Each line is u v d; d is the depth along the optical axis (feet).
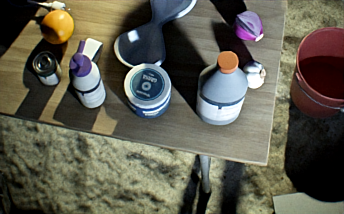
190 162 6.421
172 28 4.424
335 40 6.541
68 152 6.375
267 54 4.369
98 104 4.043
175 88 4.186
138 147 6.464
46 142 6.411
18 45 4.265
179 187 6.274
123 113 4.066
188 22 4.458
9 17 4.375
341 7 7.552
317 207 6.228
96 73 3.709
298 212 6.189
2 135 6.409
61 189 6.166
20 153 6.325
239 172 6.401
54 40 4.134
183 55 4.319
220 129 4.057
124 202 6.150
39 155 6.332
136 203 6.155
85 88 3.708
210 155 3.973
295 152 6.555
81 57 3.492
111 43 4.327
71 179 6.229
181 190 6.259
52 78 4.028
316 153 6.564
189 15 4.489
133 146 6.465
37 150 6.358
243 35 4.269
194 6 4.531
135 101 3.818
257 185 6.341
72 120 4.013
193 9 4.517
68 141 6.437
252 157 3.972
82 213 6.057
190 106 4.126
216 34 4.424
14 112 4.008
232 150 3.988
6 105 4.029
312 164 6.498
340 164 6.516
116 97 4.120
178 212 6.139
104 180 6.252
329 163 6.515
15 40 4.284
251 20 4.320
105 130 3.995
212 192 6.262
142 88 3.866
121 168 6.332
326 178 6.427
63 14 4.170
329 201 6.267
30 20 4.375
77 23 4.390
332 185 6.391
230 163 6.445
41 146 6.384
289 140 6.622
